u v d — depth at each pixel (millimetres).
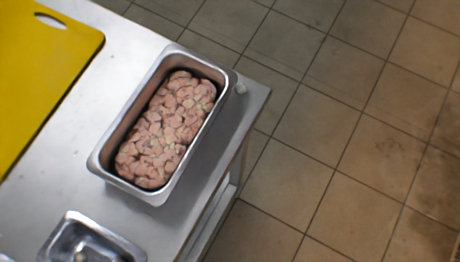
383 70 1991
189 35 2041
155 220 854
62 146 909
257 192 1754
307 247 1673
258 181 1772
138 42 1014
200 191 878
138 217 855
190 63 943
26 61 973
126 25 1032
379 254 1669
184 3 2113
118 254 818
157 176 864
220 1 2123
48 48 988
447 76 1986
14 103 932
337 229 1703
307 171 1793
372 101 1927
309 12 2110
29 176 882
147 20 2069
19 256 821
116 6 2097
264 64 1989
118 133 871
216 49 2014
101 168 825
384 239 1692
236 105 956
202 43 2025
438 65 2008
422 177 1794
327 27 2077
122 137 889
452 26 2096
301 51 2021
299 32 2062
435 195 1766
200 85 946
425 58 2021
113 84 969
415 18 2110
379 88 1954
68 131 923
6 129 908
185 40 2030
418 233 1704
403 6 2136
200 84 947
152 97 936
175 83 947
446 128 1884
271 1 2130
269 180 1774
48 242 770
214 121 940
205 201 871
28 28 1008
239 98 963
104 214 856
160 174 866
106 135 852
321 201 1745
